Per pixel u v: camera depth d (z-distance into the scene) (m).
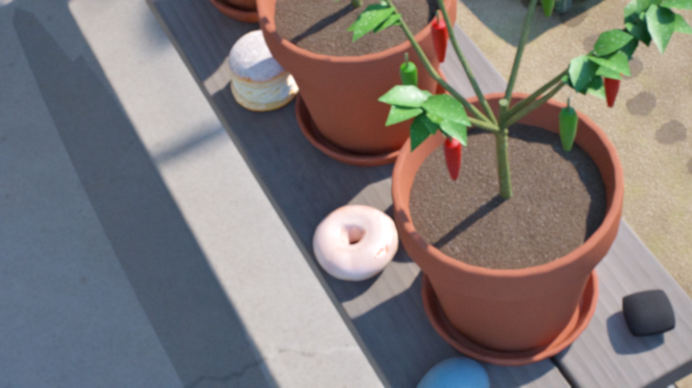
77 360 1.895
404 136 1.458
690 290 1.840
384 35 1.347
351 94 1.358
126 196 2.076
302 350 1.859
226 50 1.618
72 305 1.957
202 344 1.886
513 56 2.157
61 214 2.069
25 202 2.093
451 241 1.182
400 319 1.345
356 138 1.443
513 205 1.194
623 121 2.044
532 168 1.221
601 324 1.313
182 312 1.925
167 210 2.048
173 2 1.683
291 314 1.899
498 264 1.156
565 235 1.168
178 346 1.889
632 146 2.011
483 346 1.297
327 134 1.471
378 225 1.380
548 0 1.098
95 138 2.161
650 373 1.272
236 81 1.516
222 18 1.654
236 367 1.855
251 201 2.038
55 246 2.031
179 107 2.181
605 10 2.197
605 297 1.332
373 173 1.469
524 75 2.128
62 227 2.052
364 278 1.365
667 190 1.952
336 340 1.863
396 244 1.376
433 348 1.319
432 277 1.172
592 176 1.206
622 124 2.040
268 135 1.523
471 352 1.283
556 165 1.217
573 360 1.291
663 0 0.966
